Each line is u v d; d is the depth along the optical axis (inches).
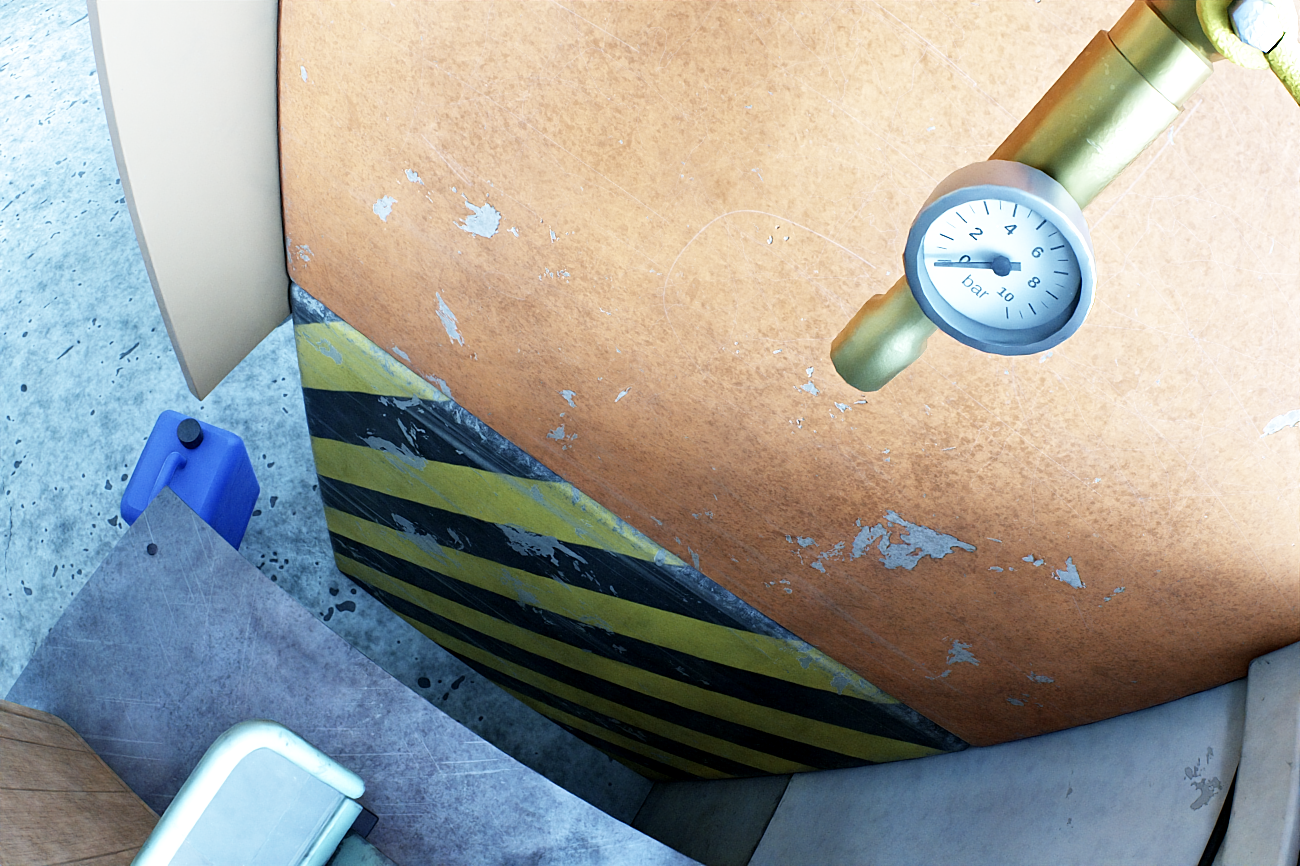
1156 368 10.11
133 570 18.46
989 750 22.89
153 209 14.63
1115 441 11.59
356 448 30.66
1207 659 13.87
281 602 19.97
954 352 12.32
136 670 17.18
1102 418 11.44
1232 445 10.03
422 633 52.84
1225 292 8.44
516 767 20.17
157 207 14.74
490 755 20.09
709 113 11.31
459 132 14.24
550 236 15.31
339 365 25.42
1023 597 16.03
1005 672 18.73
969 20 8.04
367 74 14.09
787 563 20.09
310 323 24.23
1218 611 12.69
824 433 15.59
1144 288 9.33
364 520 38.25
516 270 16.68
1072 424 11.92
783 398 15.45
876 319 9.45
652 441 19.00
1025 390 12.02
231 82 14.37
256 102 15.81
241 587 19.68
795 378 14.85
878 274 12.01
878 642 20.86
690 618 25.93
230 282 20.09
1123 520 12.70
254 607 19.57
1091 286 6.20
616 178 13.30
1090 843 15.37
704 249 13.57
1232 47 3.80
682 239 13.65
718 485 18.98
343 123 15.66
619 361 17.28
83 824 10.31
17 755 10.06
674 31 10.42
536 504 25.22
